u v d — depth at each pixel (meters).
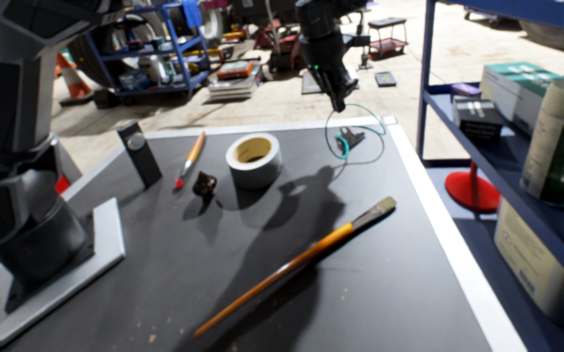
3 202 0.285
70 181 0.597
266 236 0.360
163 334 0.282
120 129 0.432
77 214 0.452
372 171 0.445
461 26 3.321
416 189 0.398
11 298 0.332
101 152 1.703
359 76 2.200
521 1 0.416
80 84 2.587
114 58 2.133
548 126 0.444
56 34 0.254
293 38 3.177
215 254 0.347
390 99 1.832
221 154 0.547
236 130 0.625
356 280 0.298
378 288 0.289
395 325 0.261
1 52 0.257
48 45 0.254
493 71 0.765
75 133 2.008
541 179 0.478
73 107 2.521
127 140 0.439
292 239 0.351
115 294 0.325
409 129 1.485
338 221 0.367
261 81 2.484
